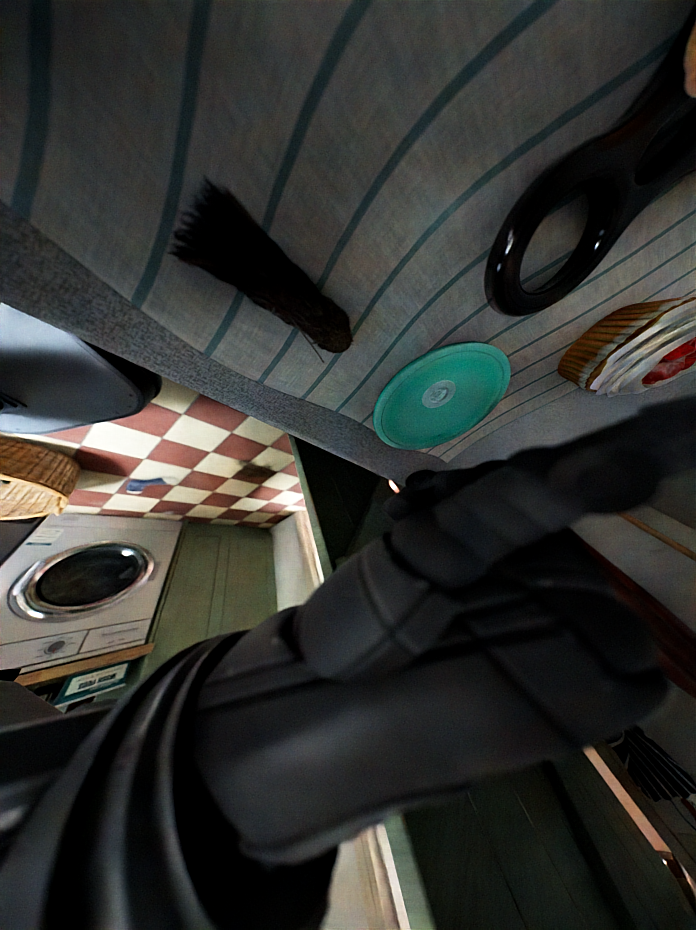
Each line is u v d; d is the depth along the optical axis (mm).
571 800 328
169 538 1391
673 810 488
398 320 100
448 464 242
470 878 168
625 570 701
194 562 1375
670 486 574
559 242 91
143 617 1051
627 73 61
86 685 847
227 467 1224
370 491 851
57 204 54
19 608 833
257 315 84
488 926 155
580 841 298
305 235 70
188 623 1137
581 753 557
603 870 275
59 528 1092
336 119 55
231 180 58
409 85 54
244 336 88
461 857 173
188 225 62
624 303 126
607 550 744
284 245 71
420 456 210
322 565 323
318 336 85
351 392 125
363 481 884
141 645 1018
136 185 55
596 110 65
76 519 1158
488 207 76
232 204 58
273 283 68
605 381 130
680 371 129
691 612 600
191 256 63
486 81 56
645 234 98
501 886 181
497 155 67
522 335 125
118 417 627
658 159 72
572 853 273
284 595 1539
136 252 63
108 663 860
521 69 56
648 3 54
